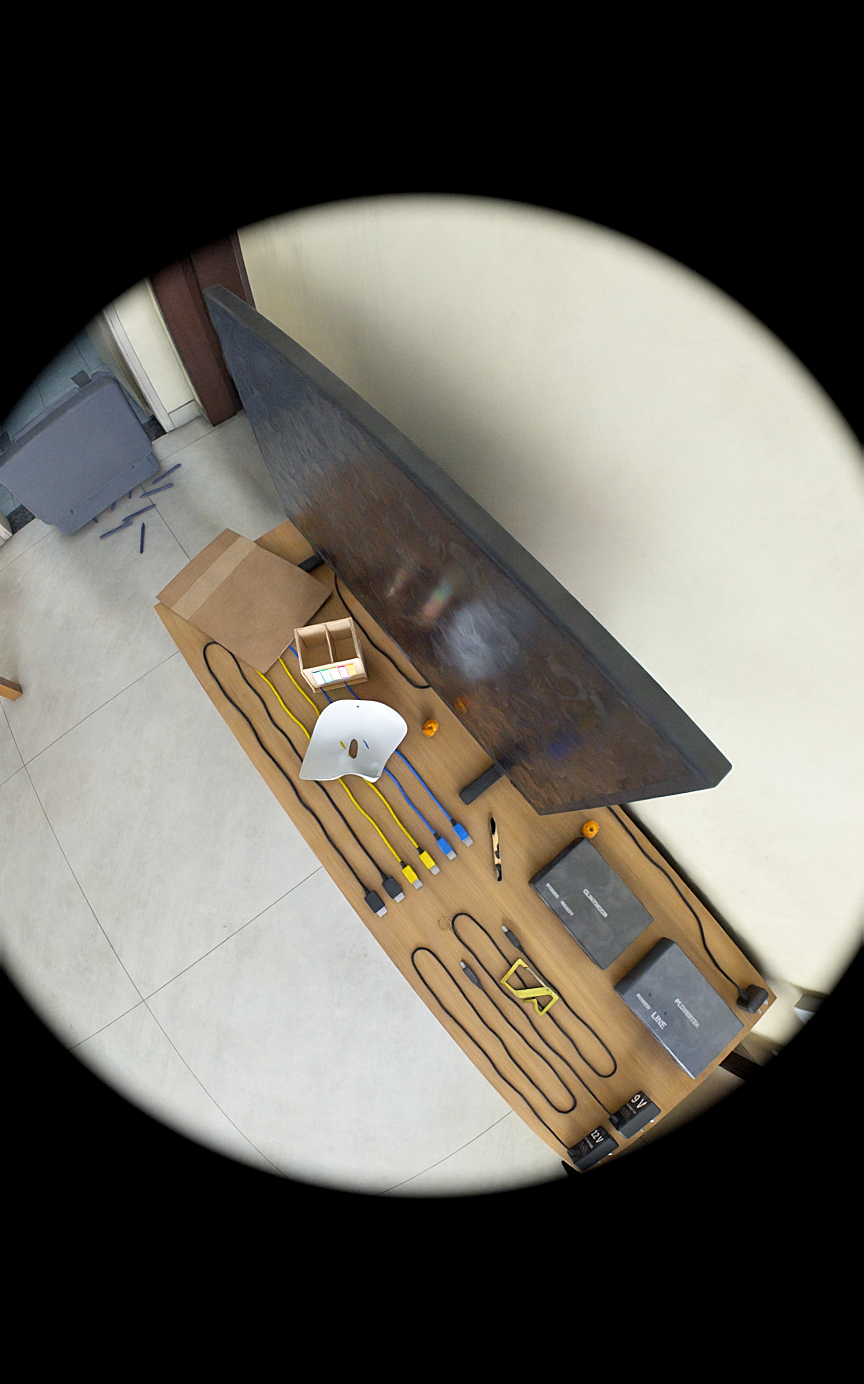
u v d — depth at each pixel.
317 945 1.141
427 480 0.336
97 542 1.528
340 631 0.755
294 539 0.884
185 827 1.228
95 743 1.296
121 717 1.324
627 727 0.311
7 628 1.416
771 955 0.614
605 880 0.656
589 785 0.434
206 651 0.805
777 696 0.356
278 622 0.816
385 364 0.519
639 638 0.468
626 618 0.465
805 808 0.397
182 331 1.318
